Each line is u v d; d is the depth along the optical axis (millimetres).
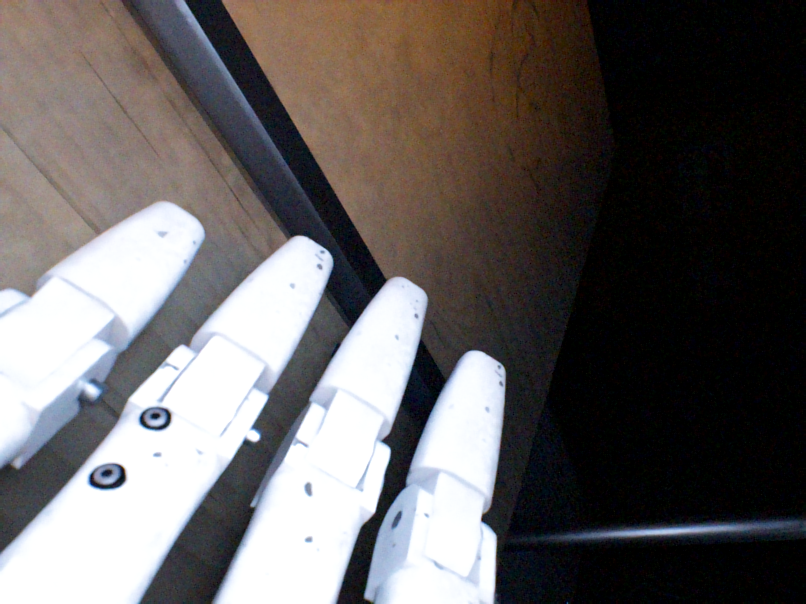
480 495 88
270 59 209
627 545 505
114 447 62
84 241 151
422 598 69
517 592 613
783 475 2547
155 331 169
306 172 191
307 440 77
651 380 3191
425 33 304
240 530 195
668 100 2306
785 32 2190
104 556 52
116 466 59
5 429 57
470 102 349
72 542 51
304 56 224
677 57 2405
